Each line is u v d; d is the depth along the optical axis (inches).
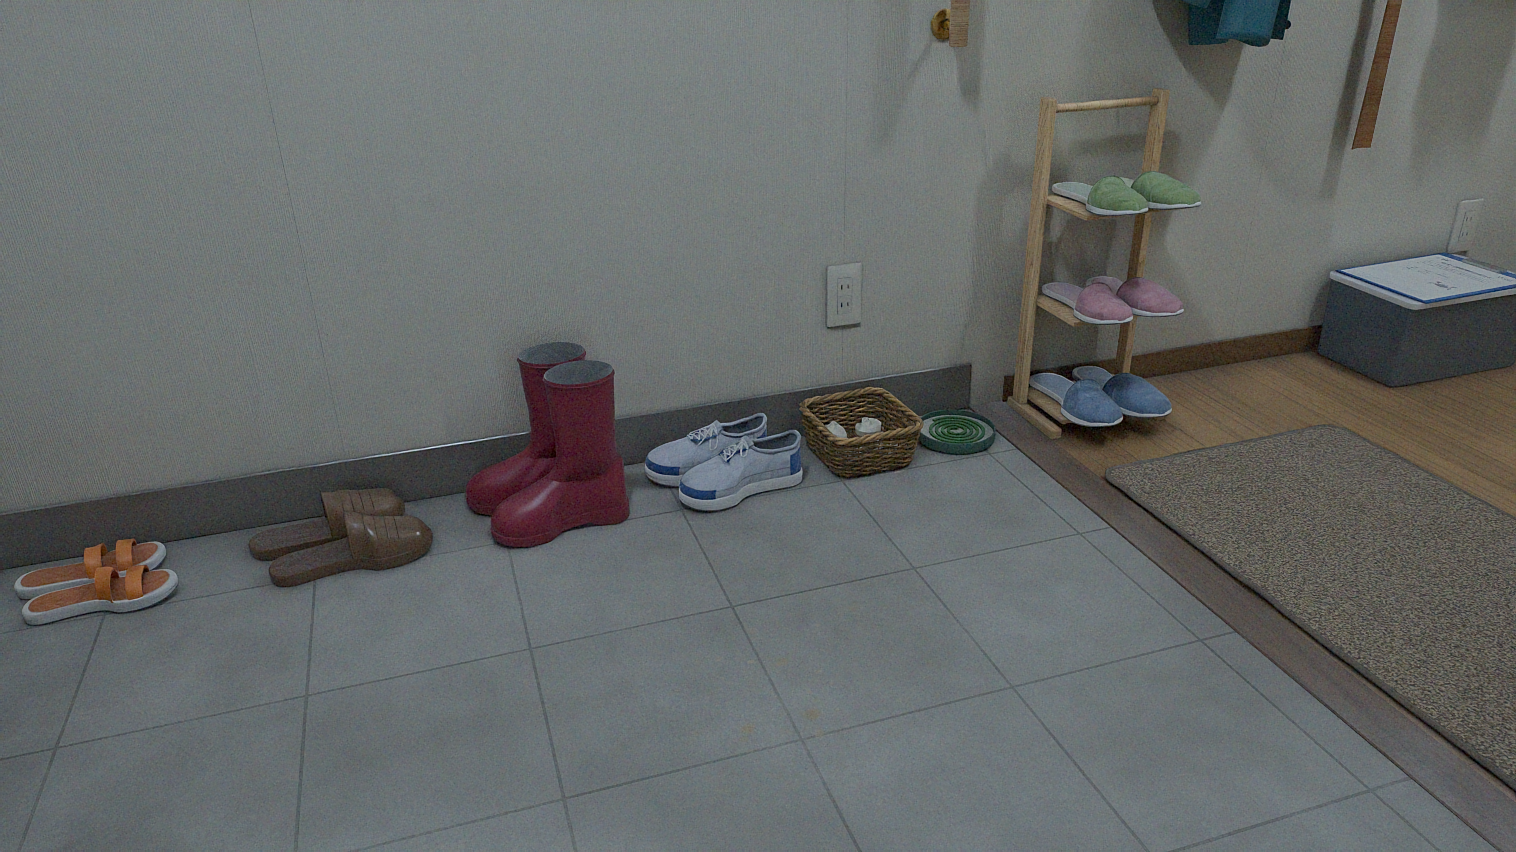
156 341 66.13
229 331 67.22
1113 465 78.16
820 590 64.88
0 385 64.42
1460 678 56.20
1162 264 87.71
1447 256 95.59
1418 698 54.77
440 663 59.39
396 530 67.90
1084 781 50.60
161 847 48.15
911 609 62.99
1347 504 72.05
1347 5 82.97
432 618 63.13
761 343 79.23
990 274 82.95
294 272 66.98
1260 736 53.04
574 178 69.98
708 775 51.43
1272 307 93.33
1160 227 86.12
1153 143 79.84
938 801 49.67
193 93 61.27
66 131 60.11
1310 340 95.98
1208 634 60.33
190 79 60.94
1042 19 75.58
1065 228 83.36
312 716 55.72
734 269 76.13
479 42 64.84
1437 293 87.03
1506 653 57.94
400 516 69.37
